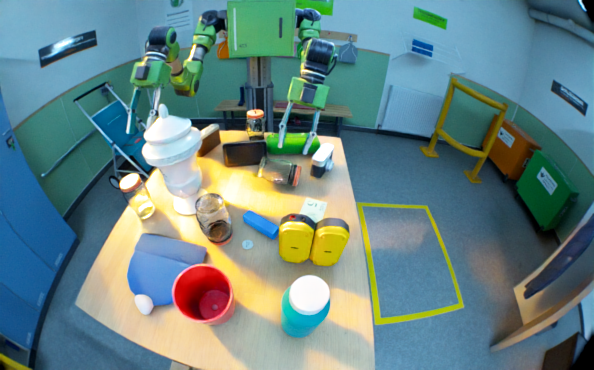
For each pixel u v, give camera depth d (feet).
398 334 2.845
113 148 4.564
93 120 4.049
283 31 2.508
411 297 3.415
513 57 4.804
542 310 1.462
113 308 0.977
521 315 2.131
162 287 1.148
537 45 3.381
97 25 3.916
